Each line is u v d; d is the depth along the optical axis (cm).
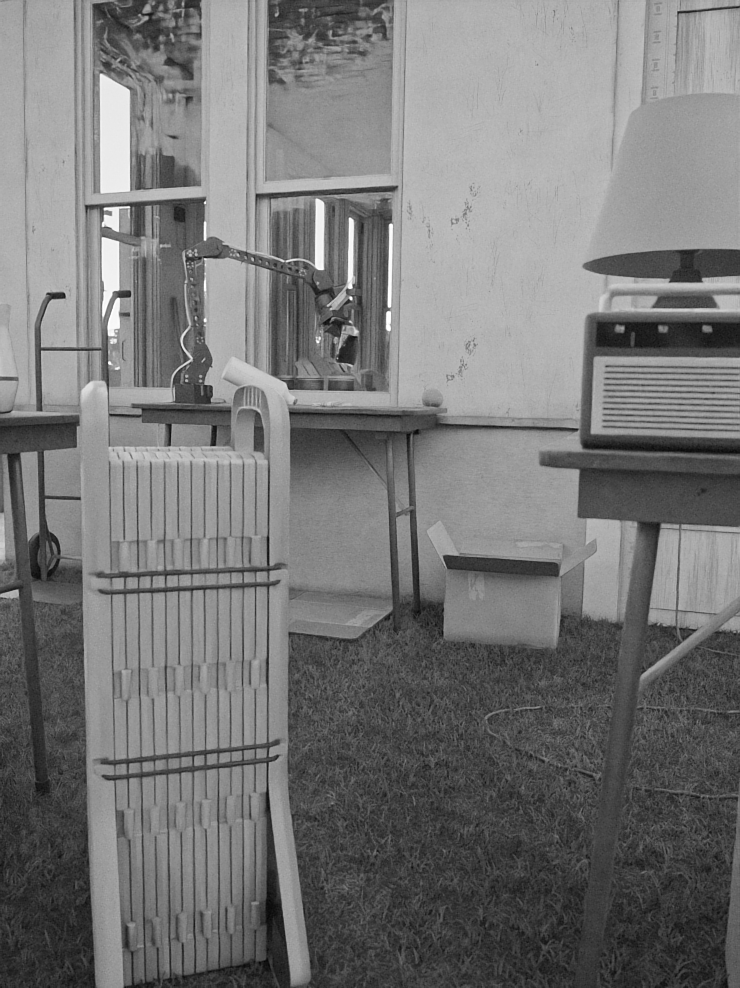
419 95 304.8
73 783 167.2
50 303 361.8
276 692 115.3
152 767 110.9
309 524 336.6
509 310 302.6
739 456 78.4
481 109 298.6
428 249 309.4
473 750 191.0
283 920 115.3
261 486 111.7
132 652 108.5
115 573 106.4
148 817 111.9
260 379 292.6
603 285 291.9
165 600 112.2
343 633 278.4
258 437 339.8
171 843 112.8
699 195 104.8
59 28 347.6
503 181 298.8
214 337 339.4
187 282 299.6
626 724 90.2
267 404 119.4
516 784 175.6
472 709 214.3
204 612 114.0
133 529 107.0
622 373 83.9
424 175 307.2
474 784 174.7
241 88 325.5
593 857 93.2
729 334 81.0
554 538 307.4
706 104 106.4
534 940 124.6
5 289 370.4
